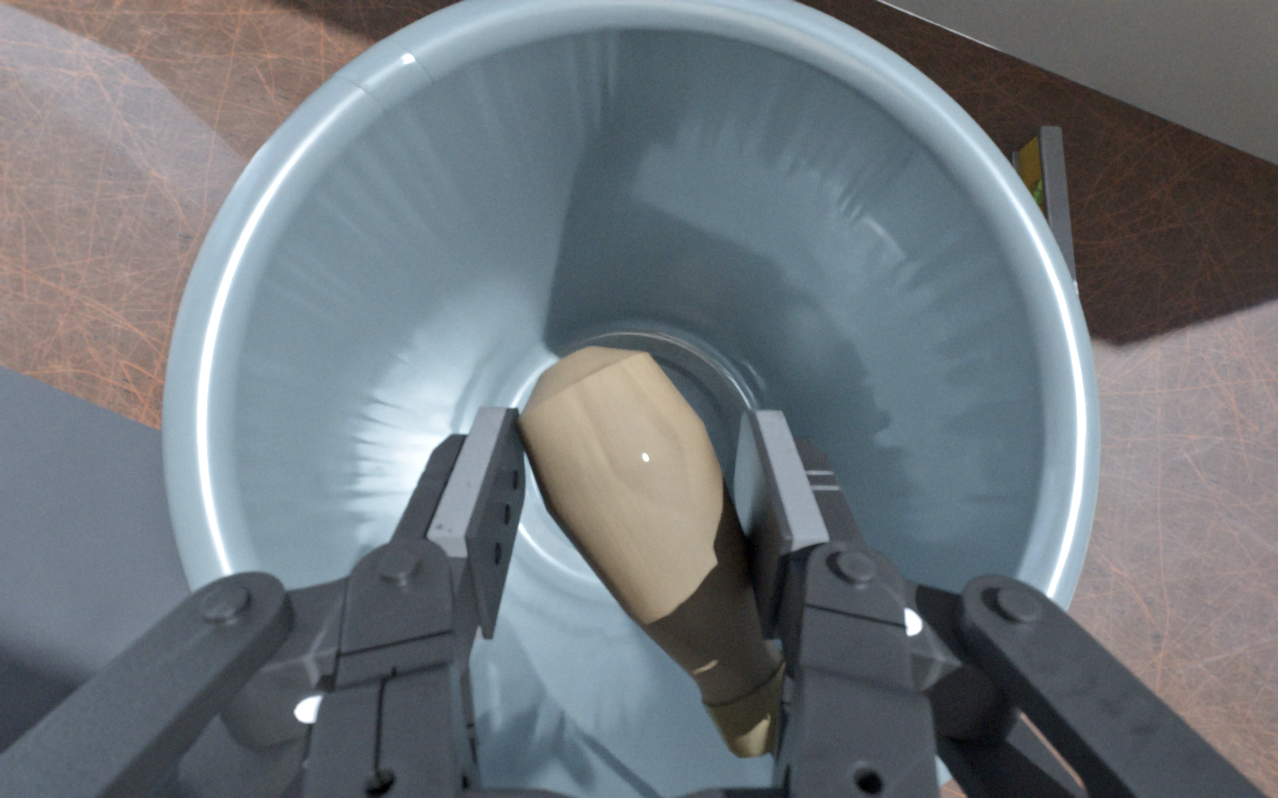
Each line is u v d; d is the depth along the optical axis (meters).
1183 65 0.474
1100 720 0.065
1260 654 0.463
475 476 0.098
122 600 0.421
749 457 0.113
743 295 0.374
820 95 0.222
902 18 0.520
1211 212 0.512
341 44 0.487
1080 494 0.191
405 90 0.202
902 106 0.209
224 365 0.185
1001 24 0.499
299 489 0.214
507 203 0.285
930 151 0.211
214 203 0.463
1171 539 0.471
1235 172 0.519
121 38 0.477
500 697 0.235
